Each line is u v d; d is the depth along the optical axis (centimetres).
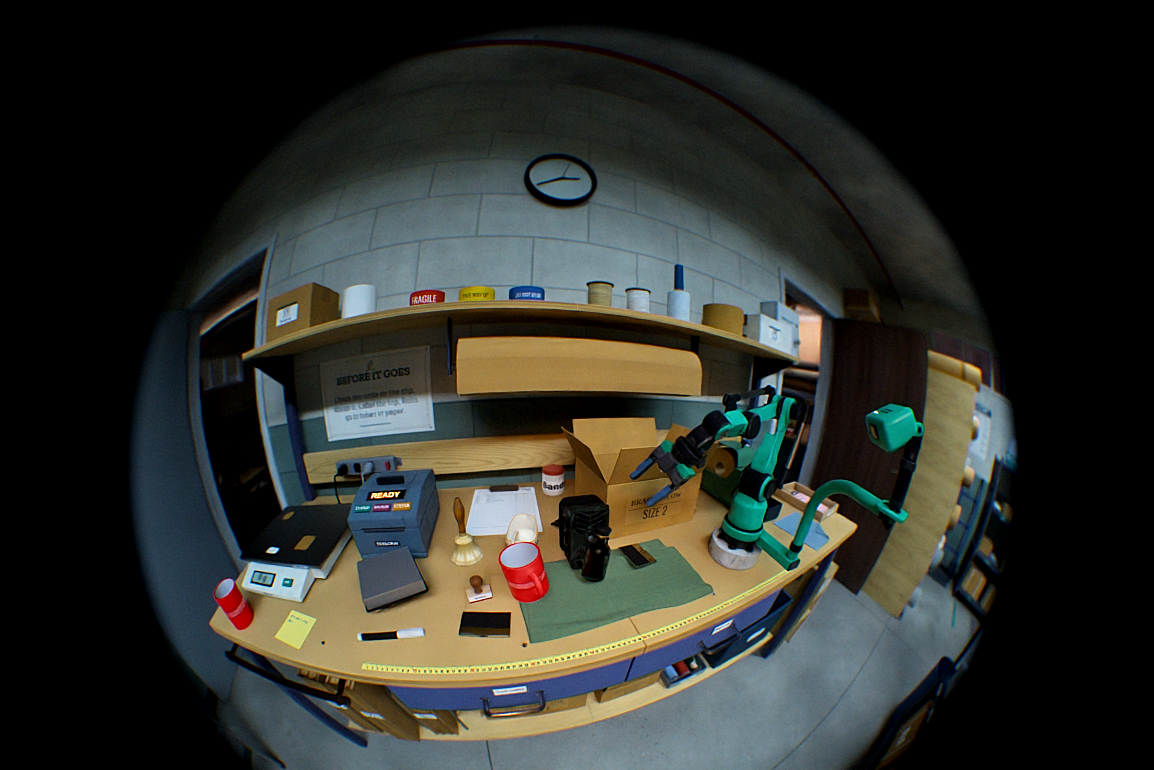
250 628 22.0
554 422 102.0
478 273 75.7
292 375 61.8
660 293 94.3
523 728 69.8
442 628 41.5
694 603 49.1
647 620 46.0
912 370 71.7
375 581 41.8
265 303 47.3
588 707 80.1
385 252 62.0
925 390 63.9
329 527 55.4
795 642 105.5
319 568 41.9
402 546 56.0
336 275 58.1
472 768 57.3
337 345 68.5
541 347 68.6
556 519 80.8
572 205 72.6
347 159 31.7
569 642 41.6
